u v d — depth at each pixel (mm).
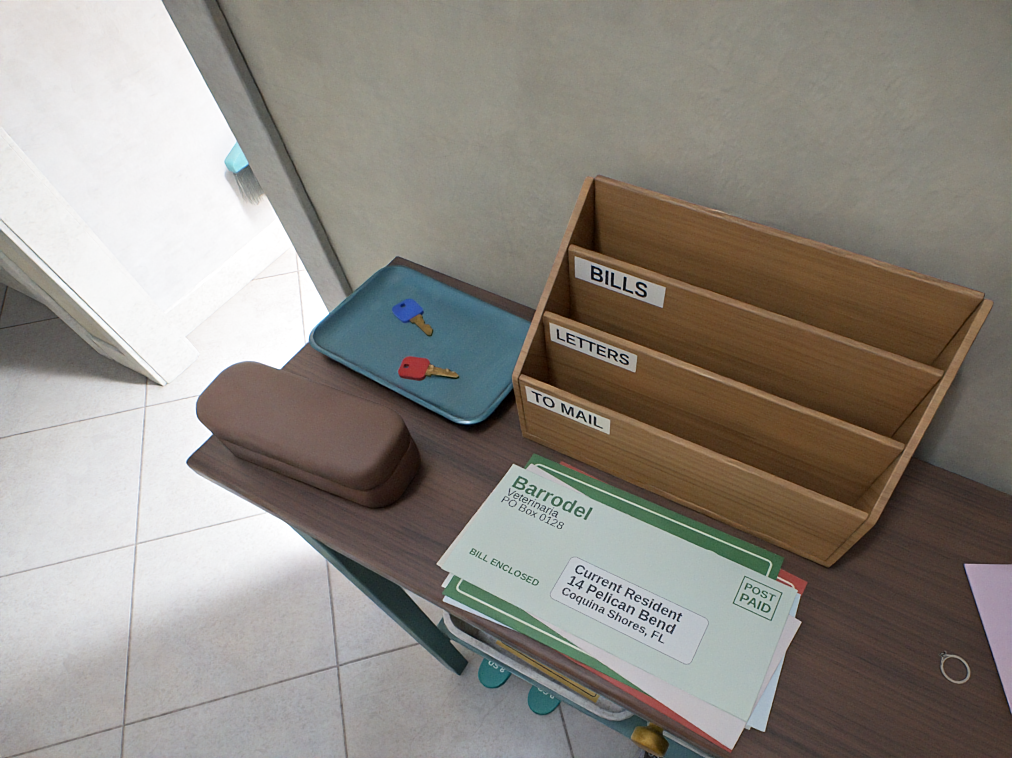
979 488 420
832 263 326
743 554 390
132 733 1096
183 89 1316
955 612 377
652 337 391
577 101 353
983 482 443
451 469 431
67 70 1128
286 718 1107
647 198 347
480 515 402
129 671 1150
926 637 370
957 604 380
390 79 405
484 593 379
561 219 433
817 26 268
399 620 786
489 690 1129
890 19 254
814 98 292
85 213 1255
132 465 1376
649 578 379
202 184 1442
